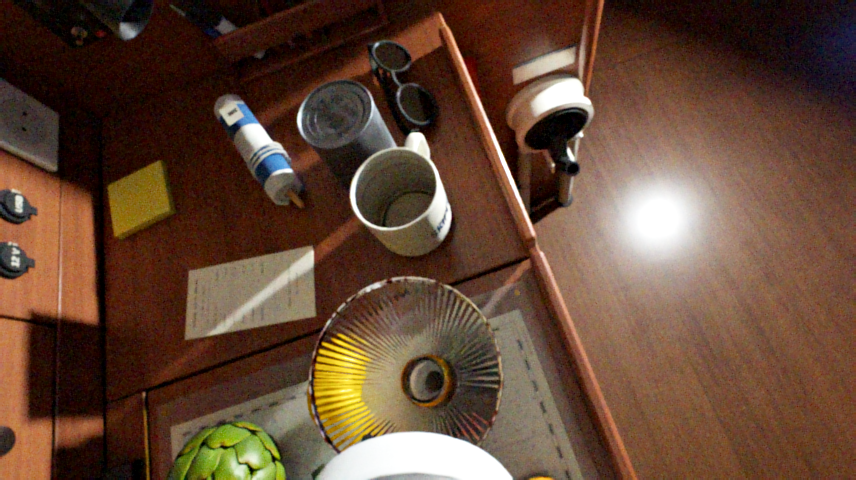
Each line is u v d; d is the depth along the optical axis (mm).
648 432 1110
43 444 430
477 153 520
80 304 520
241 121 553
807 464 1031
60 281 506
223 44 557
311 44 613
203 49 609
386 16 590
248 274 523
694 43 1434
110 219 590
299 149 569
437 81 564
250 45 569
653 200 1295
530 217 1342
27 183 508
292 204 545
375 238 509
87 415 482
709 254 1218
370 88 580
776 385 1092
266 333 497
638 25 1494
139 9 350
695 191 1281
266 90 612
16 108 515
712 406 1102
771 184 1248
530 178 1231
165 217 573
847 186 1209
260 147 530
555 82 867
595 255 1275
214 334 507
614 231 1287
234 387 483
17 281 459
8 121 500
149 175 589
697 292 1193
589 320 1221
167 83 640
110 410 501
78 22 517
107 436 492
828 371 1082
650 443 1101
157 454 475
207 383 490
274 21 550
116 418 497
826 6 1391
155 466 471
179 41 589
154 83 633
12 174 494
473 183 509
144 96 648
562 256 1291
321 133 441
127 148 625
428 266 487
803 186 1230
